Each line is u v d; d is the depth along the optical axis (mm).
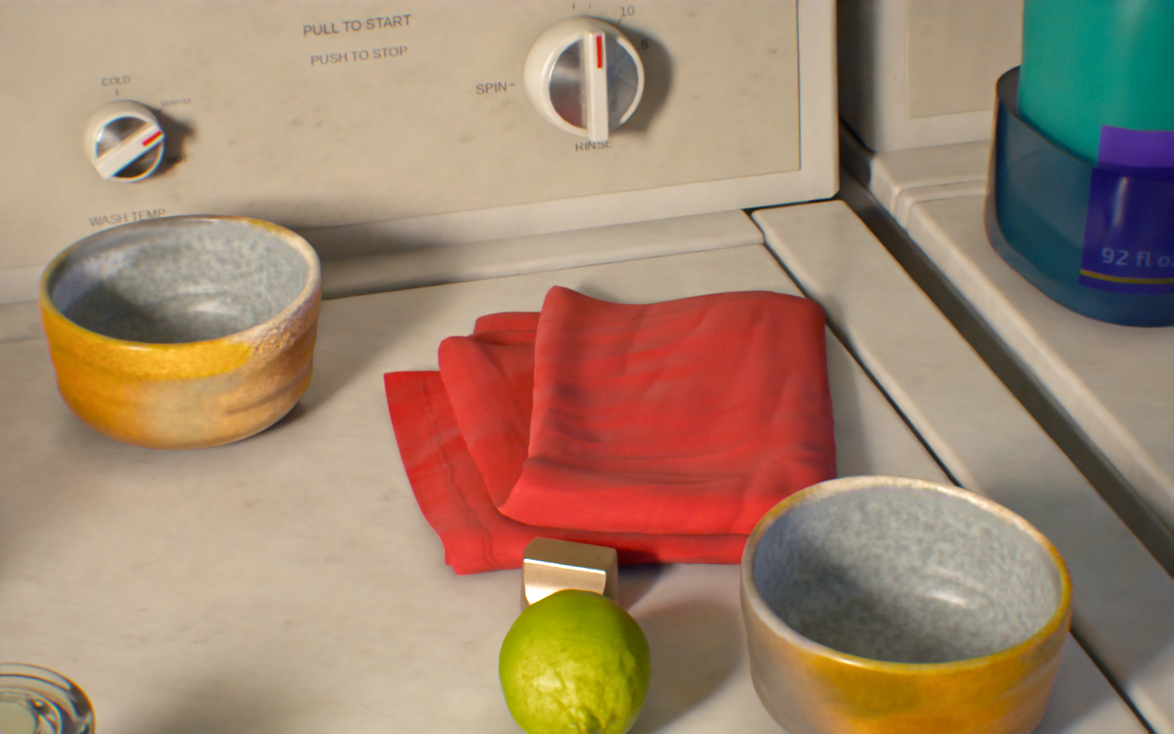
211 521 1139
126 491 1158
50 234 1294
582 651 980
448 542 1105
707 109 1380
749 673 1055
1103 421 1232
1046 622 1018
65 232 1296
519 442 1171
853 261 1355
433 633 1074
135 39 1278
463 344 1231
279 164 1319
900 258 1436
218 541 1126
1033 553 1030
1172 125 1258
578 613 991
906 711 962
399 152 1336
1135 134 1259
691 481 1129
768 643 982
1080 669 1062
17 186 1282
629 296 1320
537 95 1325
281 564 1113
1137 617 1092
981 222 1397
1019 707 980
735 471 1140
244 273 1245
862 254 1362
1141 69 1240
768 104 1389
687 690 1045
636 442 1170
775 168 1401
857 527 1060
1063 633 986
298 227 1332
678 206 1392
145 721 1019
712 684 1049
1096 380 1258
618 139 1370
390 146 1334
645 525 1108
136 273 1243
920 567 1067
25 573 1102
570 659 978
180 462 1179
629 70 1329
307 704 1031
